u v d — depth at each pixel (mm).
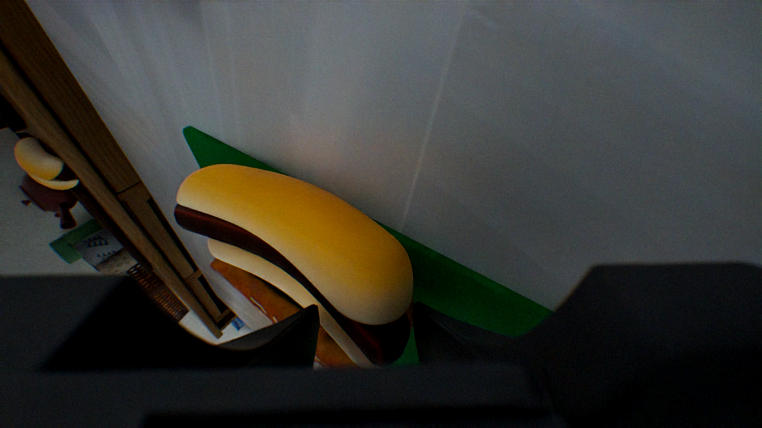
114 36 221
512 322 130
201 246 510
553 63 72
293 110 144
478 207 111
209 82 176
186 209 172
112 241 773
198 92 192
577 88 72
